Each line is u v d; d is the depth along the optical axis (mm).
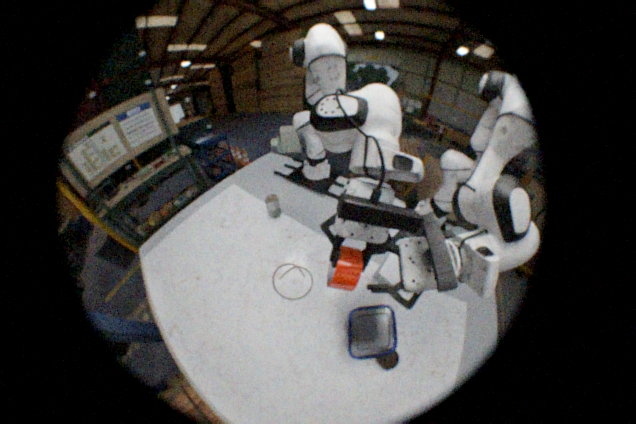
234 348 240
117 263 776
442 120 5412
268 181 845
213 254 482
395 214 137
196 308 313
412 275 153
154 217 1294
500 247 69
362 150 188
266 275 434
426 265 149
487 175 132
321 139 257
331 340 271
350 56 6681
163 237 519
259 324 308
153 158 2080
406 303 141
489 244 84
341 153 299
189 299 331
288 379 183
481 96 122
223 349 231
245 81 8407
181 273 400
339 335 280
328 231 227
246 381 165
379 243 215
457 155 303
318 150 675
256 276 429
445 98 4829
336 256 218
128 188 885
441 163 374
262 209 670
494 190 83
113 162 614
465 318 186
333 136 218
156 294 305
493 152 113
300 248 514
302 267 449
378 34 3495
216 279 407
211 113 15229
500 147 95
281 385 167
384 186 190
